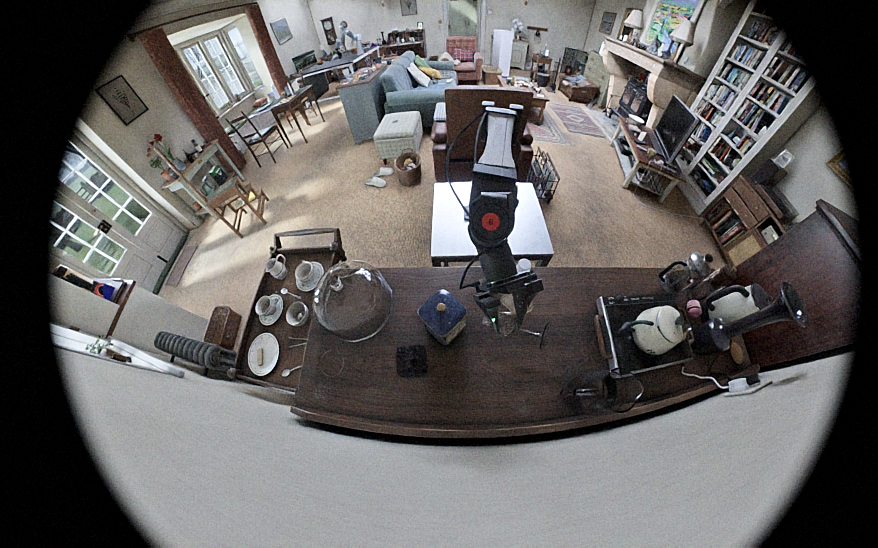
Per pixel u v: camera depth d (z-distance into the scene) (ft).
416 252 5.972
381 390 1.791
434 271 2.355
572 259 5.767
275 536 0.268
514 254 2.525
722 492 0.273
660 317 1.482
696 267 1.682
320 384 1.795
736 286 1.447
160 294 5.470
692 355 1.632
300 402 1.700
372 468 0.863
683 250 5.882
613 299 1.988
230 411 1.190
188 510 0.214
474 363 1.901
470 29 17.329
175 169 3.645
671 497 0.359
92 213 2.851
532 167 6.119
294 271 3.097
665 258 5.732
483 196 0.947
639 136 6.662
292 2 8.798
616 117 10.921
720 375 1.581
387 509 0.513
